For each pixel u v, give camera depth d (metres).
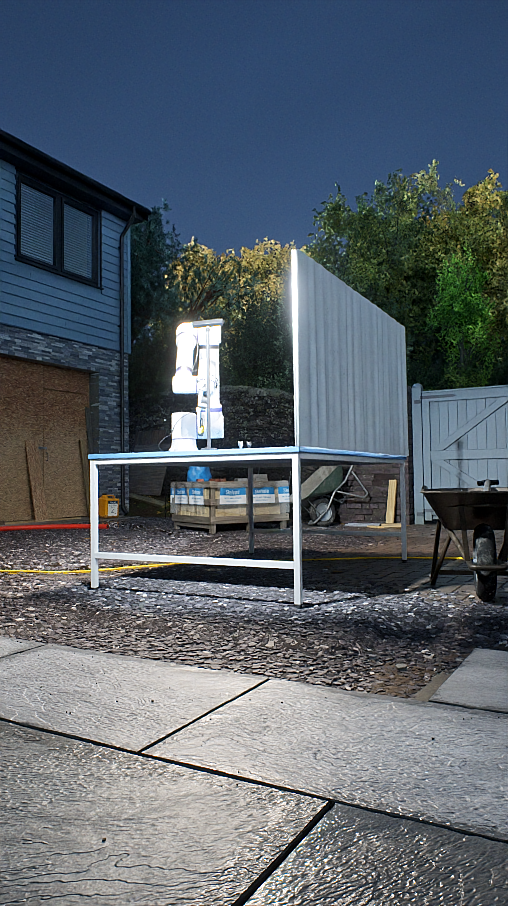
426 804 1.172
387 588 3.651
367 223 27.074
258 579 4.027
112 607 3.202
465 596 3.372
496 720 1.574
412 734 1.496
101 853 1.029
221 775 1.316
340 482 8.375
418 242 27.310
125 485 11.667
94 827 1.109
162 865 0.997
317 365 3.325
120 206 11.363
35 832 1.092
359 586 3.711
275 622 2.822
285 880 0.954
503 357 25.695
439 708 1.664
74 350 10.695
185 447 4.308
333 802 1.198
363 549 5.670
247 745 1.450
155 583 3.901
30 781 1.283
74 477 10.894
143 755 1.412
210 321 3.410
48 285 10.207
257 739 1.485
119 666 2.084
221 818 1.134
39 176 10.068
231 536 7.108
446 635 2.683
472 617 2.852
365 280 25.118
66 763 1.364
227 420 11.552
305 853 1.024
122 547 6.095
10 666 2.096
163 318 13.349
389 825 1.101
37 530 8.392
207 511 7.695
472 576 4.041
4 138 9.154
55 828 1.106
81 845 1.052
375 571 4.324
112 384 11.458
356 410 3.845
